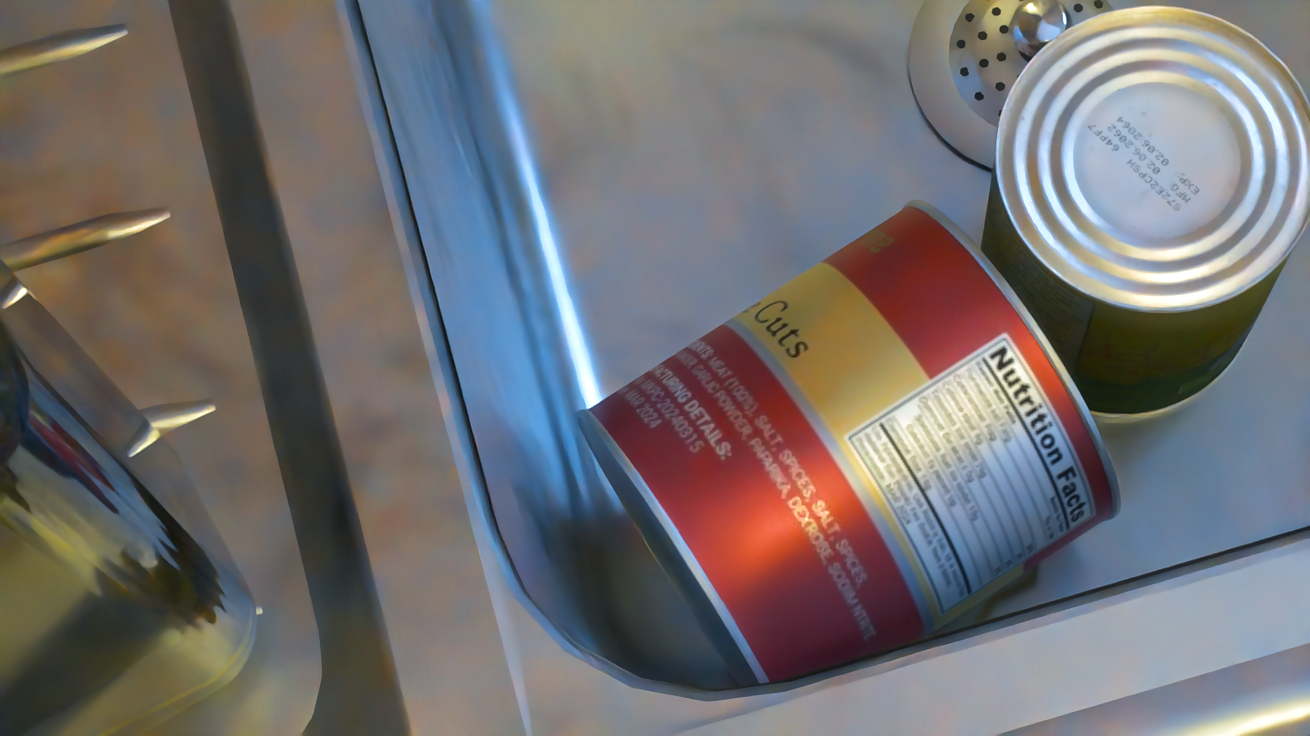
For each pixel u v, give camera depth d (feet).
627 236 2.484
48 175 1.983
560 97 2.532
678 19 2.548
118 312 1.946
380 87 2.056
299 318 1.901
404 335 1.890
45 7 2.026
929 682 1.786
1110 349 2.197
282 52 1.965
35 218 1.973
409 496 1.854
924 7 2.525
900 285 2.140
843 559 2.092
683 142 2.509
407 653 1.820
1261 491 2.364
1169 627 1.785
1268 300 2.418
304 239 1.918
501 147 2.504
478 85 2.515
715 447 2.100
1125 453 2.385
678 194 2.493
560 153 2.514
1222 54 2.135
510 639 1.818
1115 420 2.395
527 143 2.513
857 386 2.103
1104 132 2.124
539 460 2.195
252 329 1.932
